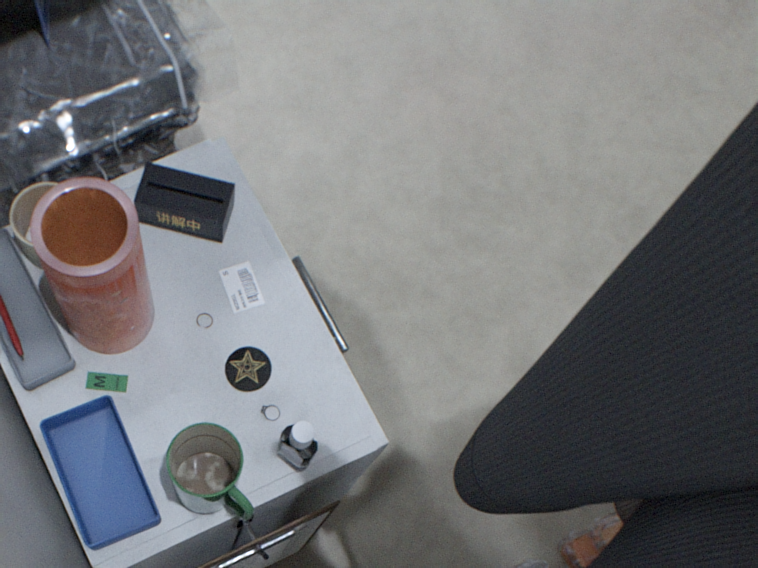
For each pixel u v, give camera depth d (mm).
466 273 1408
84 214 647
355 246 1421
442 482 1337
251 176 1450
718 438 210
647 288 223
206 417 737
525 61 1486
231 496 644
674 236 208
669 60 1482
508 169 1445
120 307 662
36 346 749
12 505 588
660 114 1461
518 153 1450
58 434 733
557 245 1415
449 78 1482
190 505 683
